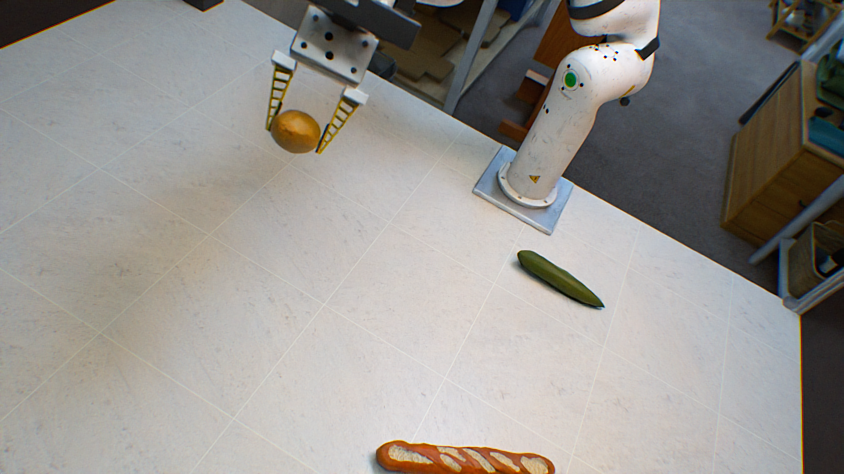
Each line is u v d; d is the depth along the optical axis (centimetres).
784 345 108.4
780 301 116.2
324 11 55.9
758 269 259.2
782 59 423.6
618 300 103.9
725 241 265.5
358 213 99.8
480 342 89.9
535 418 84.2
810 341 107.5
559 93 95.5
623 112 313.1
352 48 57.0
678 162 296.7
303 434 73.5
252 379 76.2
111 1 117.3
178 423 70.2
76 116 96.0
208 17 123.1
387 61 218.9
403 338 86.5
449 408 81.4
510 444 80.5
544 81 285.1
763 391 99.7
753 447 91.7
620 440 85.8
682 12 427.5
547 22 356.0
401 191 106.1
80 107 97.5
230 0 129.3
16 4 99.3
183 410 71.4
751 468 89.1
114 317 76.3
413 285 93.3
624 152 288.8
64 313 74.8
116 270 80.6
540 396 86.8
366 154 109.7
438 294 93.5
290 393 76.4
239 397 74.3
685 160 299.8
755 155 280.6
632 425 88.0
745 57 407.0
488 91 289.5
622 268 109.4
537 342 92.9
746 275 254.1
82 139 93.4
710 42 406.6
